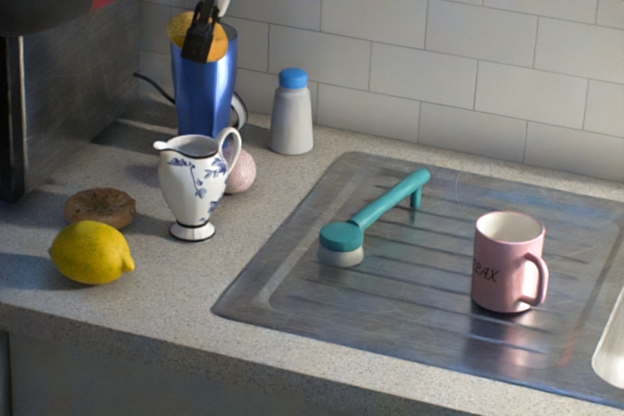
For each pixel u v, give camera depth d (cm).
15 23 161.4
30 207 222.2
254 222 220.9
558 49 230.0
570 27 228.2
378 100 242.6
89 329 198.3
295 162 236.6
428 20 234.8
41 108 221.2
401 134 243.5
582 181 234.8
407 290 207.9
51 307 200.6
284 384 191.9
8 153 216.4
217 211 223.1
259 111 250.0
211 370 194.6
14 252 211.7
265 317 200.0
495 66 234.2
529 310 204.9
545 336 199.8
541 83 232.9
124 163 234.4
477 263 202.8
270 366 191.5
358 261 212.8
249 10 243.8
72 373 205.9
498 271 200.9
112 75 239.6
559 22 228.4
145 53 252.7
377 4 236.5
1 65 211.2
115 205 218.7
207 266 210.4
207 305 202.3
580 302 207.0
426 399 186.7
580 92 231.5
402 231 221.1
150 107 250.8
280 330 197.8
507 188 231.5
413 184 222.9
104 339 198.1
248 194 227.7
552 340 199.1
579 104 232.2
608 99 230.5
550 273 212.6
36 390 209.0
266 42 244.9
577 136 234.3
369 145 242.3
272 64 246.1
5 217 219.5
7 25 161.4
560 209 227.9
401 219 224.0
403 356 193.6
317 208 224.4
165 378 201.3
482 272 202.4
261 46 245.5
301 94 236.1
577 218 226.0
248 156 225.8
